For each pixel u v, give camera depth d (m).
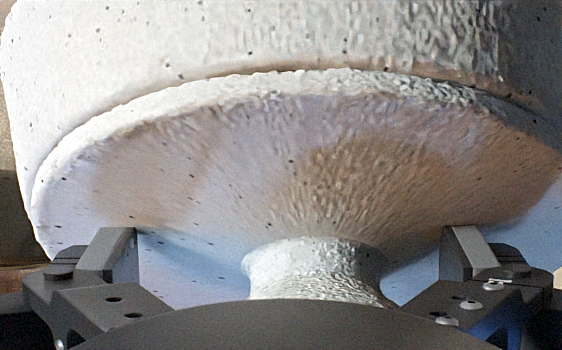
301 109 0.231
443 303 0.189
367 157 0.241
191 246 0.264
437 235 0.261
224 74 0.234
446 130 0.237
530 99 0.243
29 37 0.270
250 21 0.236
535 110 0.244
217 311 0.131
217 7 0.239
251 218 0.253
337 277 0.250
